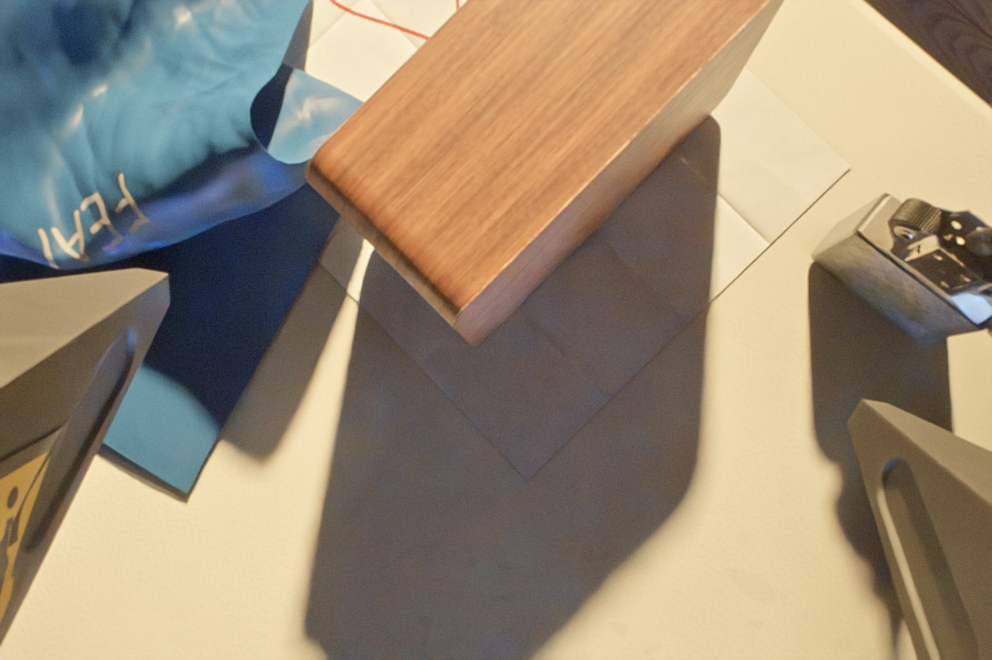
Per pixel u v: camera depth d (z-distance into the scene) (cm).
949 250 19.0
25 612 23.5
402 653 23.1
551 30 17.0
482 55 17.0
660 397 23.4
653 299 23.6
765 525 23.1
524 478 23.4
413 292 23.9
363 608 23.2
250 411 23.8
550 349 23.6
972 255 19.8
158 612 23.4
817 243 23.7
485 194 16.7
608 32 16.9
